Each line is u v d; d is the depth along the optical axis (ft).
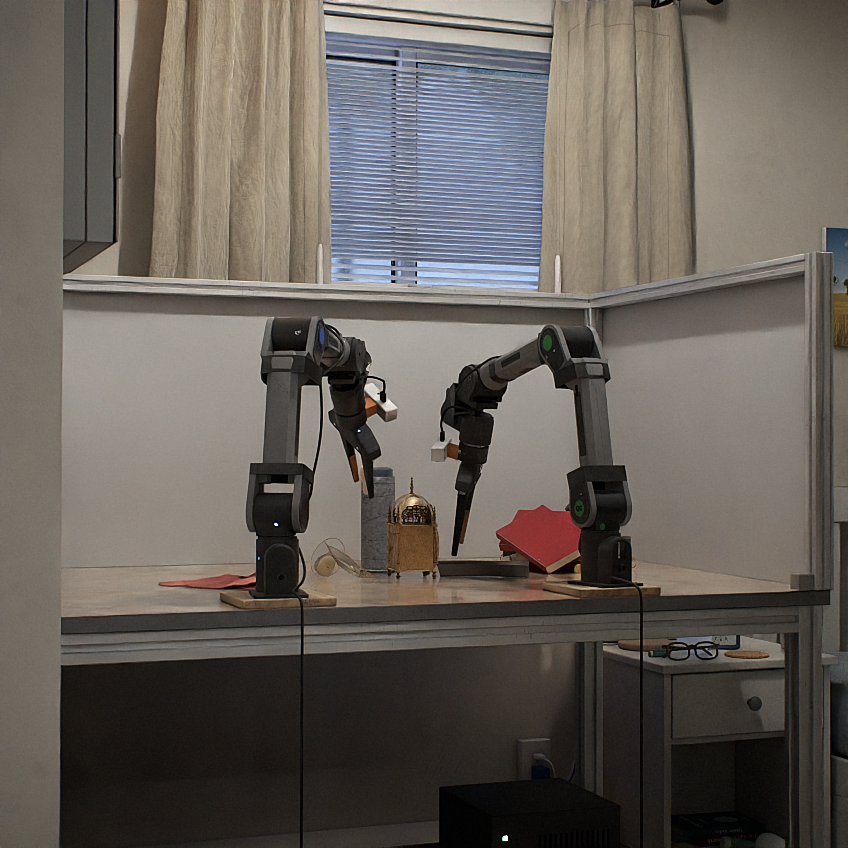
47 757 4.040
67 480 10.058
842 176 13.568
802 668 8.667
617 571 8.344
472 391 9.437
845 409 13.551
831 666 12.314
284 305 10.566
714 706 11.549
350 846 11.734
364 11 12.067
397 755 12.090
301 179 11.561
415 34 12.299
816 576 8.667
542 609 8.096
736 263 13.190
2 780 4.000
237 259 11.339
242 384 10.460
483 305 11.036
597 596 8.251
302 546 10.589
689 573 9.762
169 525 10.281
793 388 9.047
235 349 10.446
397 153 12.342
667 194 12.596
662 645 11.606
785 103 13.376
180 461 10.311
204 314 10.377
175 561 10.292
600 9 12.378
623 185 12.362
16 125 4.031
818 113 13.490
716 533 9.815
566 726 12.592
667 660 11.610
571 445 11.286
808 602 8.647
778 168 13.344
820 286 8.703
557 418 11.251
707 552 9.913
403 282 12.554
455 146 12.547
